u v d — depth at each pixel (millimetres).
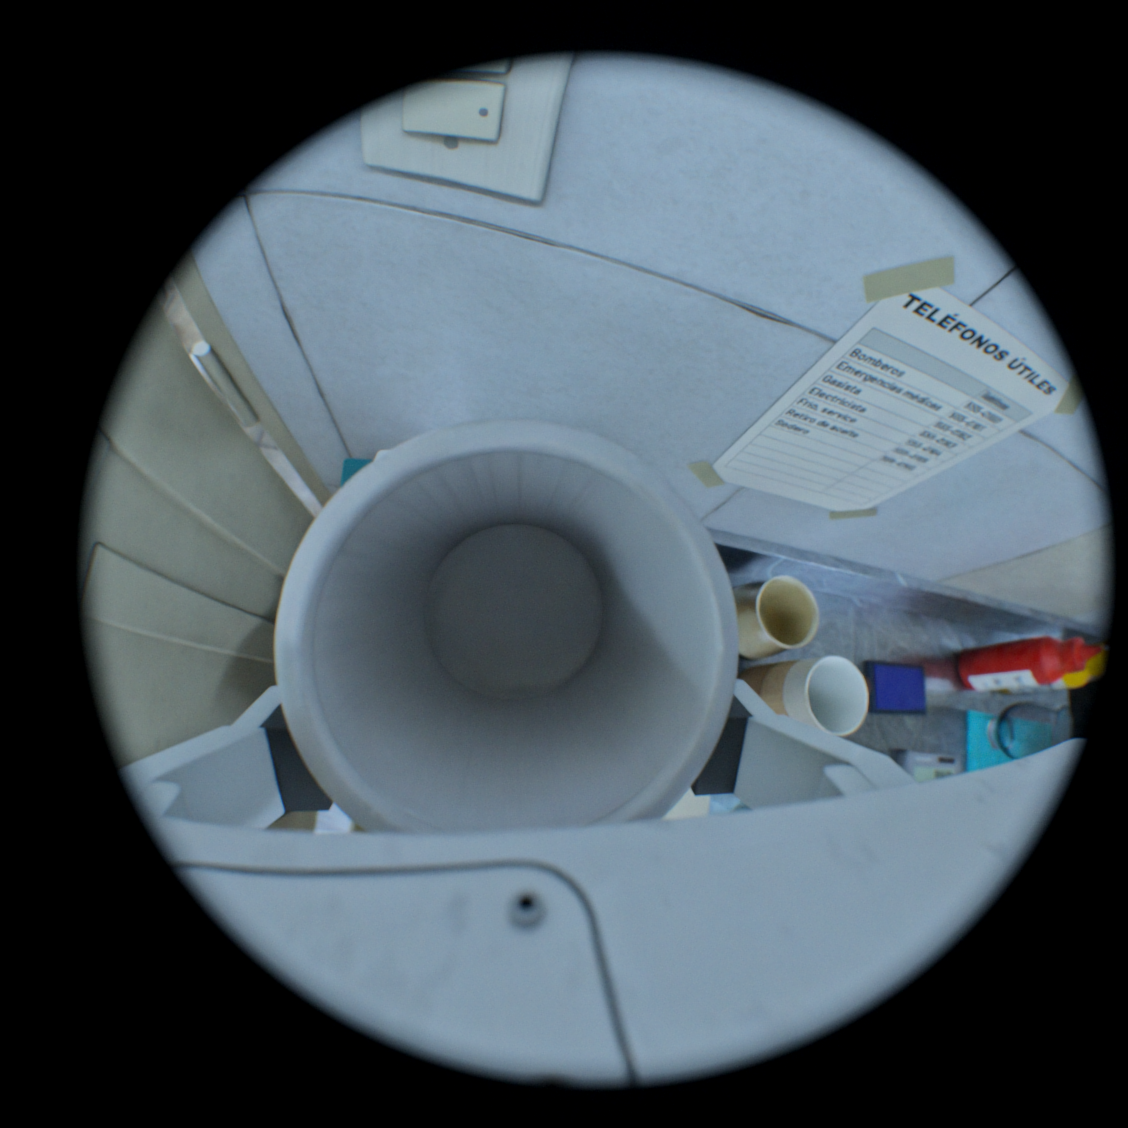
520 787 91
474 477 85
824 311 199
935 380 225
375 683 92
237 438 340
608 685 125
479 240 186
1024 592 509
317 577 63
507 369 266
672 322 220
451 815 75
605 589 153
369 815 63
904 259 165
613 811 74
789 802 77
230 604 395
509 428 68
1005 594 525
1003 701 604
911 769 509
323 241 187
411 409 315
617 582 134
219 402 305
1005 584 492
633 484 72
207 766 59
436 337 246
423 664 132
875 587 519
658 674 98
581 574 166
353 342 253
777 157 138
